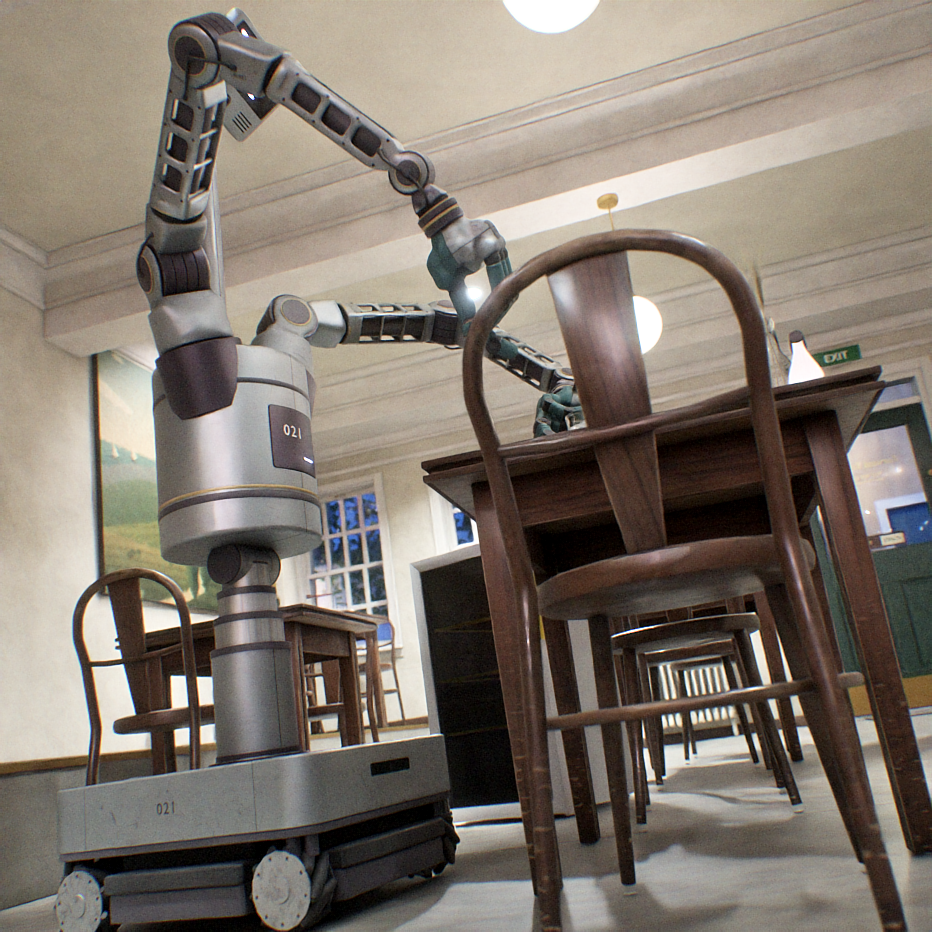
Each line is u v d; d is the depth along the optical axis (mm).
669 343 6718
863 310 6543
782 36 4168
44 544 4807
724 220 5766
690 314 6702
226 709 1888
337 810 1611
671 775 3760
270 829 1570
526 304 6512
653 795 3028
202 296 1999
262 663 1910
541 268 1221
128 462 5601
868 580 1525
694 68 4263
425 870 1924
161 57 3795
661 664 3508
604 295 1203
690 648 3295
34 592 4666
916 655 6308
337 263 4797
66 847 1775
